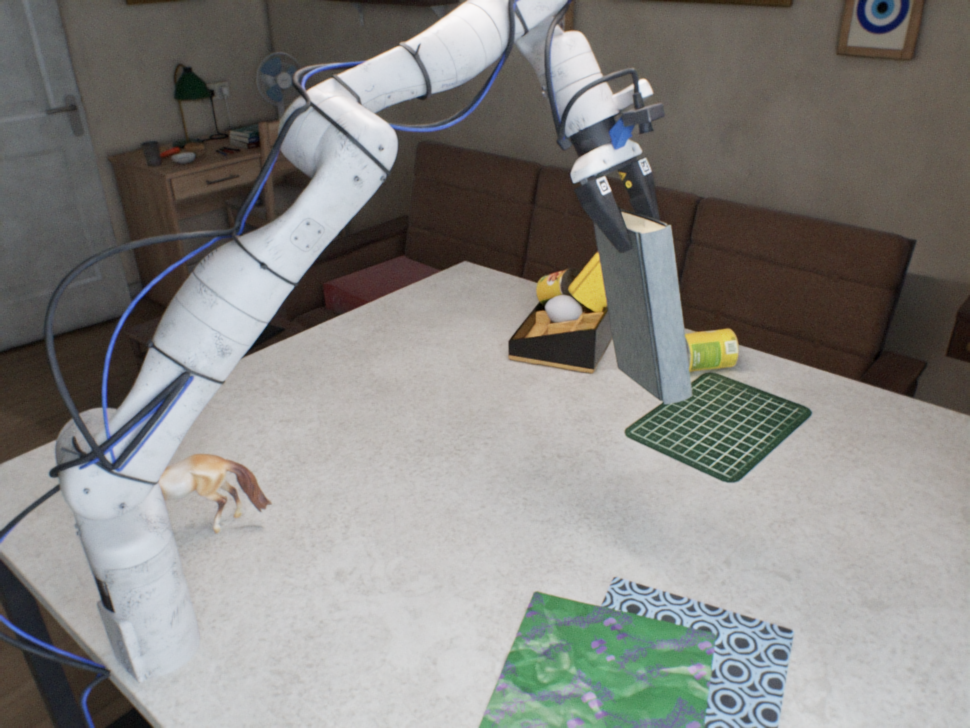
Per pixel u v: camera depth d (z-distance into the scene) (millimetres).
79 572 1107
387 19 3707
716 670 942
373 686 932
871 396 1479
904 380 2157
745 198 2882
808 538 1142
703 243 2502
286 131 799
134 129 3915
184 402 812
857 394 1486
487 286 1961
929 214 2500
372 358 1643
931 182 2463
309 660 967
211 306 791
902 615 1012
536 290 1753
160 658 938
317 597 1058
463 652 973
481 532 1166
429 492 1251
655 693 914
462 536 1159
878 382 2150
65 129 3508
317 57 4130
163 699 921
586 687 922
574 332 1534
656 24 2857
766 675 934
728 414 1429
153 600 901
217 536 1168
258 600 1055
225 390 1539
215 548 1145
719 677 933
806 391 1498
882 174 2547
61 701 1506
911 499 1214
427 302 1884
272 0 4196
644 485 1257
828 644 974
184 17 3936
